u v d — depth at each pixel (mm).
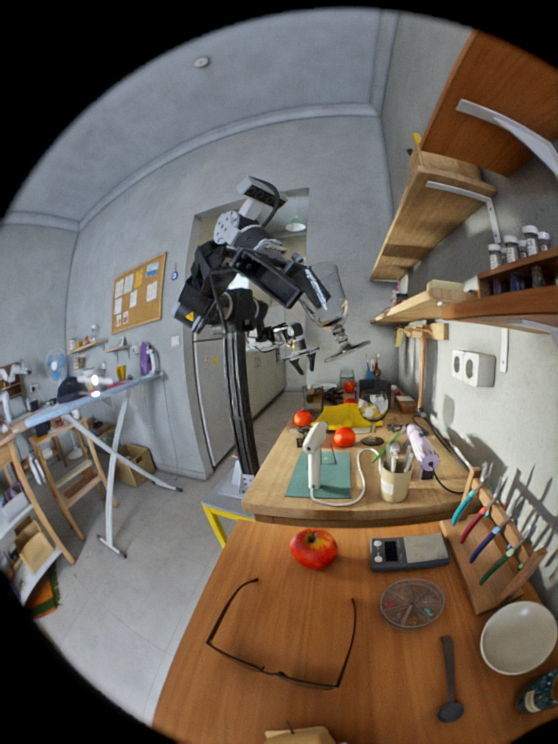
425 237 571
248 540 329
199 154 904
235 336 723
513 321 157
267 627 171
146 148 545
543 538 208
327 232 1197
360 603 223
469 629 149
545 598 145
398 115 548
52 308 900
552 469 230
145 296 1235
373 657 135
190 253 1226
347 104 756
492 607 164
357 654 141
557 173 96
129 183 835
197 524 1118
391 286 1283
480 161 191
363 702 71
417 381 997
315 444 438
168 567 719
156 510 1119
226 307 615
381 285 1282
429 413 839
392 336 1356
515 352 335
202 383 1643
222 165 983
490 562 244
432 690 74
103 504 927
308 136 944
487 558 254
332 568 288
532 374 292
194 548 920
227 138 879
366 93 615
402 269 974
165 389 1434
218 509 740
